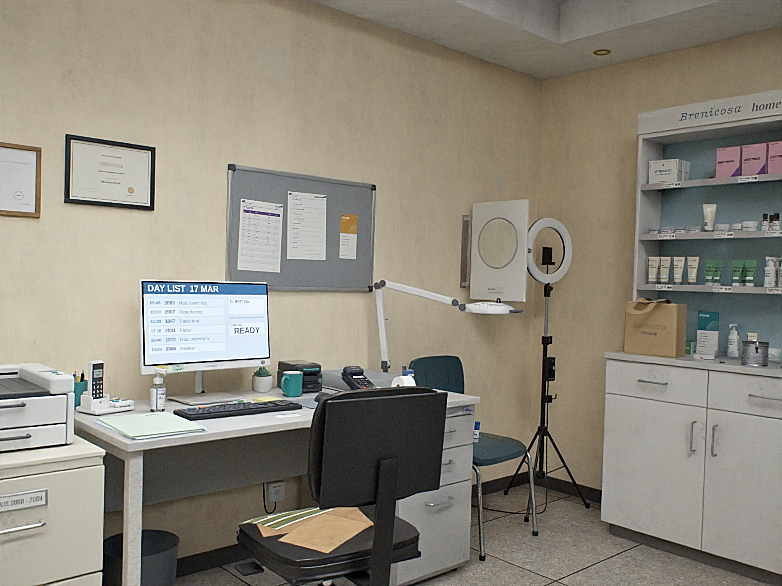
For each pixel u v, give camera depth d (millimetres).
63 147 2559
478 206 3890
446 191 3870
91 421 2305
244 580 2896
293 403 2628
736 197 3507
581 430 4174
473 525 3636
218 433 2212
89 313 2641
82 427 2288
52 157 2536
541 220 3872
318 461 1827
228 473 2904
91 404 2400
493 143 4112
